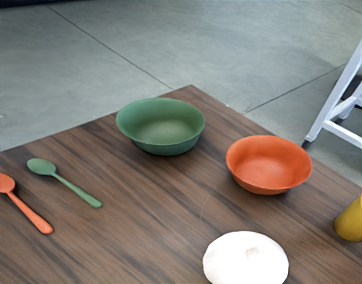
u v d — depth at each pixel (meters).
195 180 0.395
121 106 1.194
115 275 0.308
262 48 1.626
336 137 1.298
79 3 1.548
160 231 0.345
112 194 0.363
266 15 1.840
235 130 0.463
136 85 1.282
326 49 1.731
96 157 0.391
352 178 1.169
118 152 0.401
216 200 0.382
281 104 1.371
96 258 0.315
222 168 0.414
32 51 1.286
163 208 0.363
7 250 0.306
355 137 1.012
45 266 0.302
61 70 1.253
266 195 0.399
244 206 0.383
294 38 1.743
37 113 1.100
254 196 0.395
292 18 1.874
